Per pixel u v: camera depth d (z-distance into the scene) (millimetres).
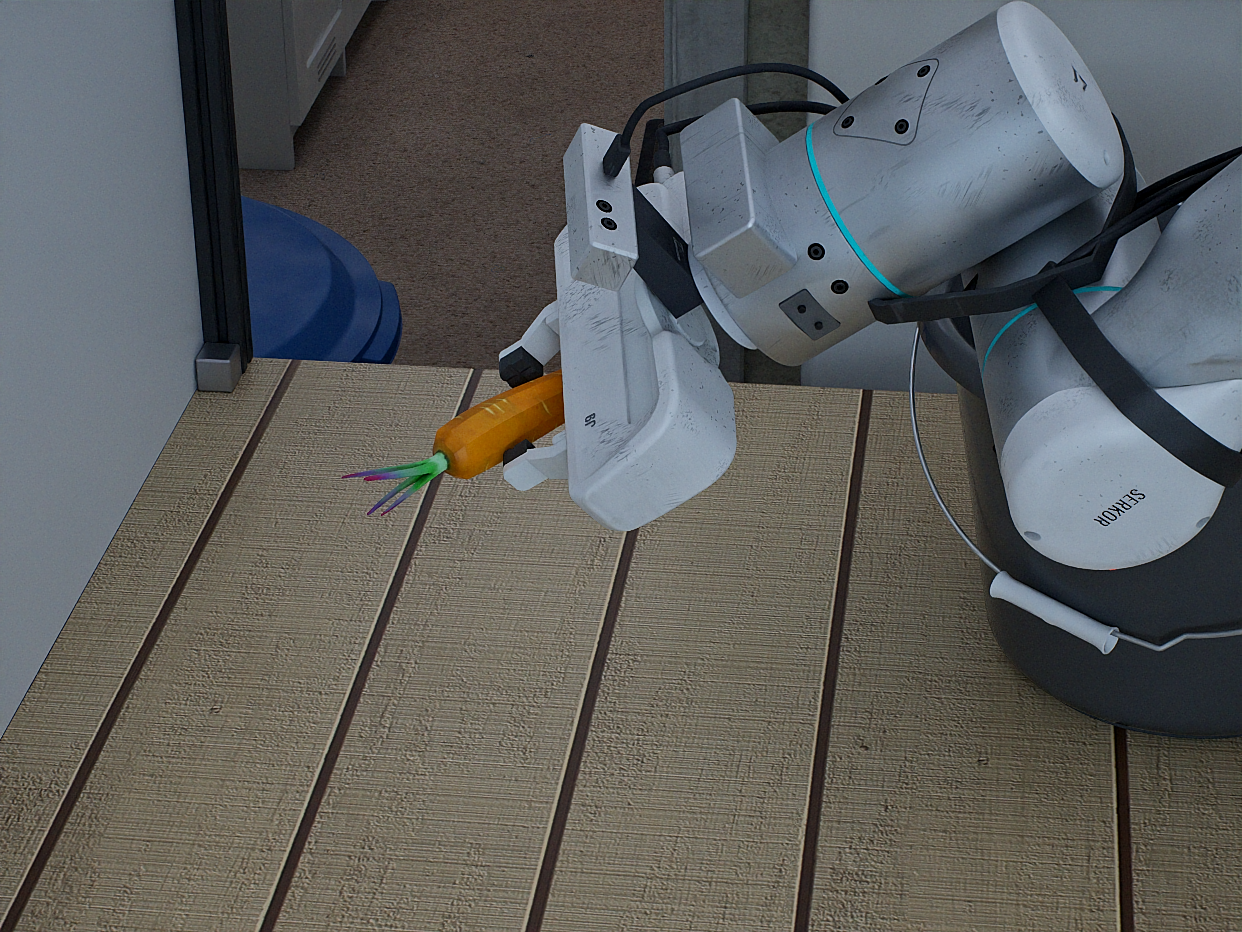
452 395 2120
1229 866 1610
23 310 1729
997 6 2092
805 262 1343
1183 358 1255
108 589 1883
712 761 1705
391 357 2547
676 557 1913
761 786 1683
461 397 2117
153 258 2000
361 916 1578
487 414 1439
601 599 1867
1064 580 1670
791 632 1830
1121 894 1589
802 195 1340
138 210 1957
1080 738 1723
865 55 2123
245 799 1675
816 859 1620
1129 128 2126
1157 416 1257
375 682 1783
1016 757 1706
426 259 4364
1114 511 1293
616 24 5252
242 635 1832
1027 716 1744
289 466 2027
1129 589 1644
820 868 1613
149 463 2018
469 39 5191
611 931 1565
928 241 1328
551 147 4745
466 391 2125
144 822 1656
